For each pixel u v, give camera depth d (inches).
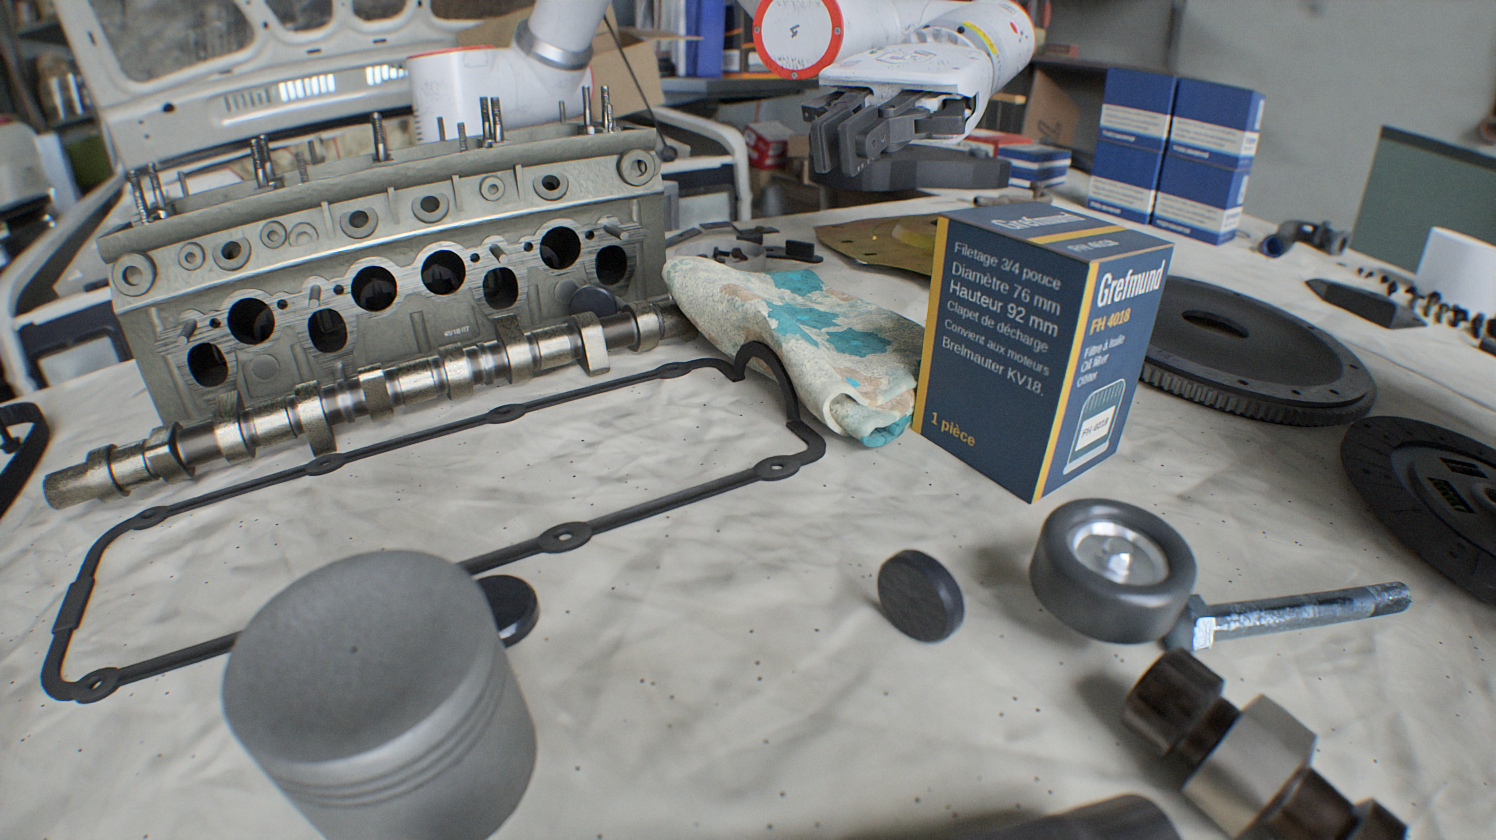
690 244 24.86
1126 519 9.18
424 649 6.40
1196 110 29.21
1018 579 10.48
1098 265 9.71
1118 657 8.97
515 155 16.87
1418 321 23.10
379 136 15.88
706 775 7.62
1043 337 10.77
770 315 13.97
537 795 7.28
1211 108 28.55
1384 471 11.63
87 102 82.79
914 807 7.20
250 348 14.90
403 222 15.89
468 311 18.11
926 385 13.64
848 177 37.43
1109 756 7.58
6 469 11.47
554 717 8.27
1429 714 7.27
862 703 8.54
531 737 7.60
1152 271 10.96
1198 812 6.73
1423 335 21.96
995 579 10.50
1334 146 57.63
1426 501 10.81
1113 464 13.33
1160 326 18.45
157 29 42.35
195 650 8.49
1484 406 16.21
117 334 32.25
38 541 10.48
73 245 43.50
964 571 10.69
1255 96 27.03
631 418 14.89
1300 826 5.48
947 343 12.76
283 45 51.93
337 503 12.09
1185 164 30.92
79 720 7.14
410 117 69.18
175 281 13.15
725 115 156.58
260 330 17.30
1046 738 7.90
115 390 16.84
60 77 77.63
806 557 11.03
